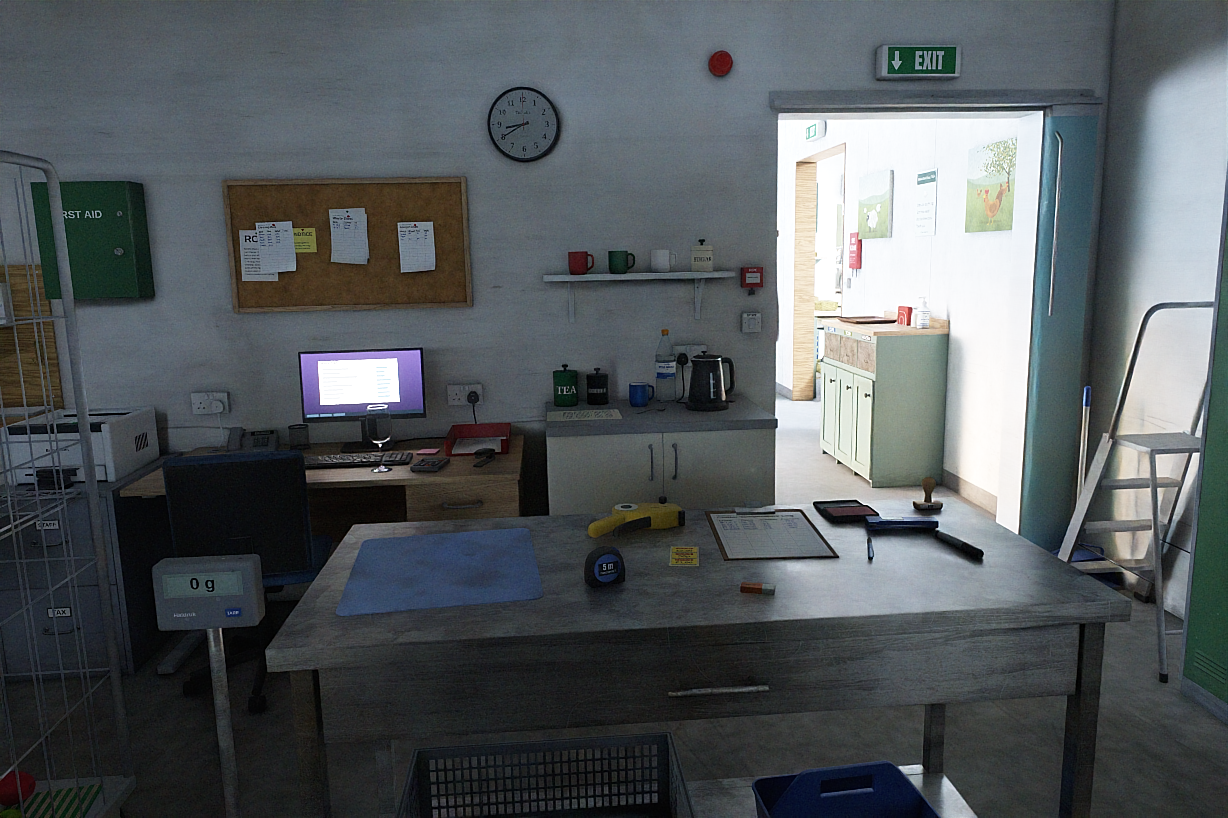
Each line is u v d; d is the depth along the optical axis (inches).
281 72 137.87
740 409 139.00
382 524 78.10
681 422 129.55
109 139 137.28
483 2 138.79
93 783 87.05
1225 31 124.34
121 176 138.34
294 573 115.77
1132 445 124.73
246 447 138.08
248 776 100.18
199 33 135.88
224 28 136.08
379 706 55.64
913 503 79.59
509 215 144.67
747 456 132.56
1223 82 125.03
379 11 137.65
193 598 74.81
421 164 142.08
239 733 109.42
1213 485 107.01
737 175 146.89
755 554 67.77
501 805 81.34
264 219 140.82
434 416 149.15
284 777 99.83
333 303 143.98
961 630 57.19
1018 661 59.17
